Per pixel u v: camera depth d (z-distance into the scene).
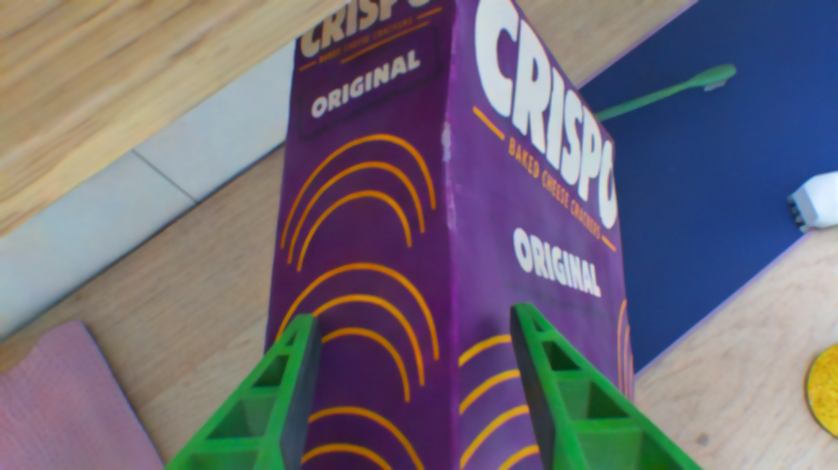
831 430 0.380
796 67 0.470
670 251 0.434
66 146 0.108
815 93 0.462
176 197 0.467
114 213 0.435
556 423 0.101
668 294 0.425
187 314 0.456
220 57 0.115
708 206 0.442
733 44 0.481
